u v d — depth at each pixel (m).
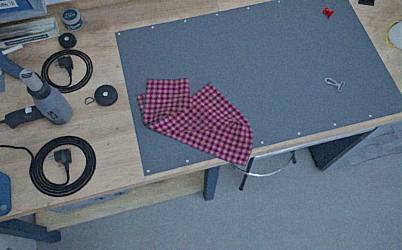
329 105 1.154
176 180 1.765
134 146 1.086
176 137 1.096
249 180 1.968
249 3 1.331
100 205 1.708
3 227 1.278
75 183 1.033
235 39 1.257
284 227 1.868
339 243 1.841
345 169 2.007
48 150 1.069
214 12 1.306
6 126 1.105
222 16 1.299
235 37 1.261
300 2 1.332
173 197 1.730
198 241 1.830
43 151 1.069
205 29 1.273
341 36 1.270
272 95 1.166
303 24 1.290
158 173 1.052
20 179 1.037
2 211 0.985
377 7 1.333
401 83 1.198
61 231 1.838
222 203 1.912
